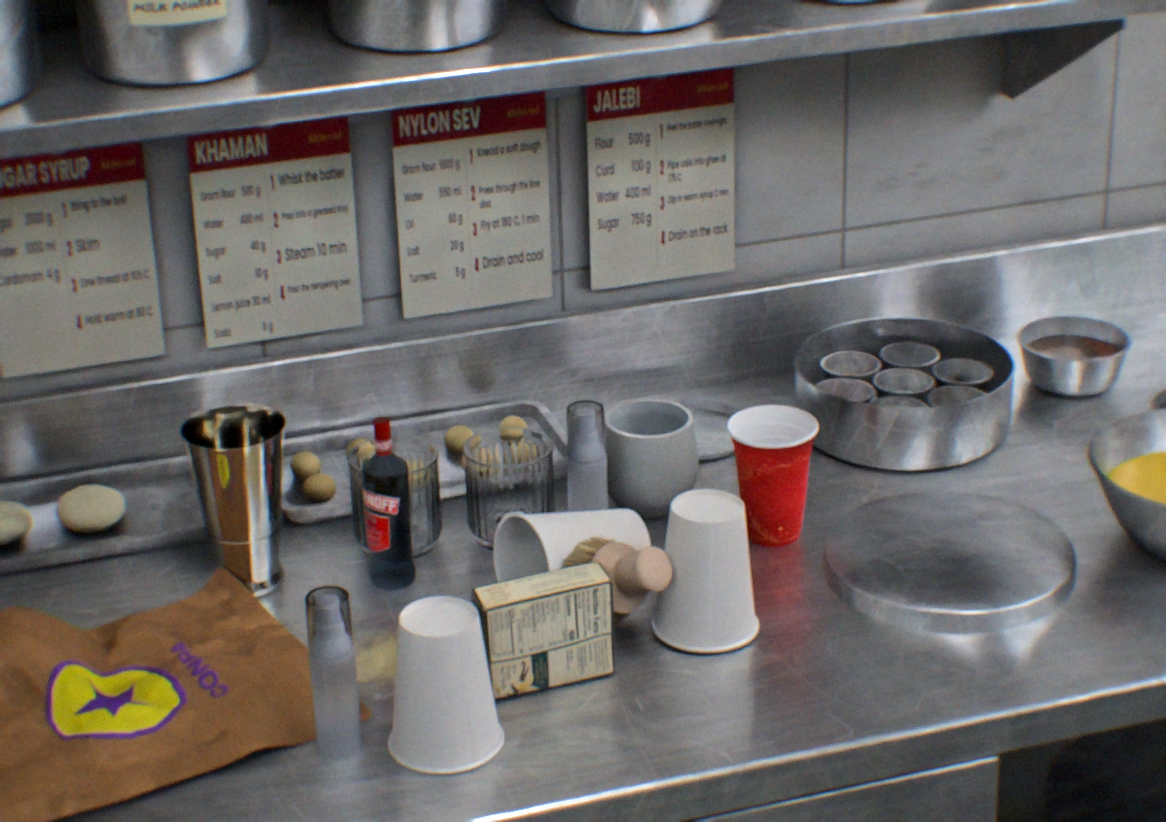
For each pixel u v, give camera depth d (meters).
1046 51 2.271
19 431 2.184
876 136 2.359
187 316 2.212
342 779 1.782
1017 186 2.434
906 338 2.371
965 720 1.834
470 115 2.200
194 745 1.819
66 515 2.122
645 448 2.096
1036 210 2.453
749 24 2.014
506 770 1.787
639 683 1.892
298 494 2.196
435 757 1.782
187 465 2.229
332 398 2.268
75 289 2.150
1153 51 2.418
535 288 2.293
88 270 2.146
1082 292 2.486
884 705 1.854
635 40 1.981
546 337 2.313
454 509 2.169
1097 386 2.331
